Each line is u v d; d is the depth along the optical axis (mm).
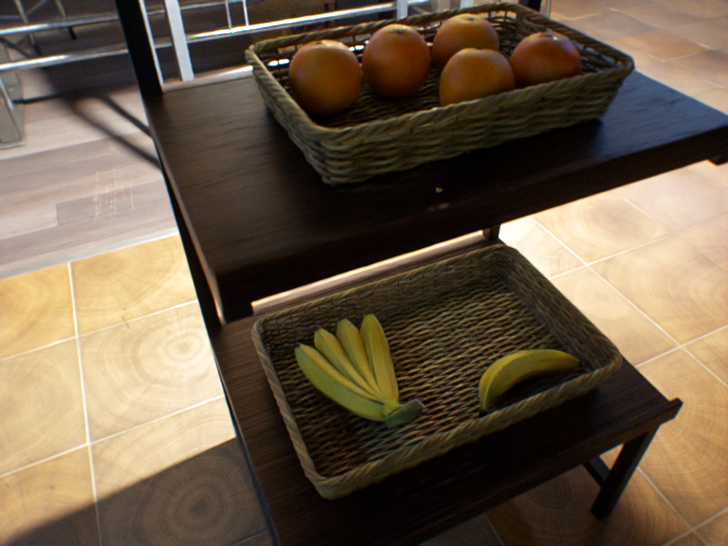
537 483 740
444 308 955
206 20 3112
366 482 708
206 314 912
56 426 1195
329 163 498
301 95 582
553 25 661
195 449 1151
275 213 493
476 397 823
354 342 832
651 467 1112
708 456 1128
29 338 1381
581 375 849
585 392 821
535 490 1079
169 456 1140
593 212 1745
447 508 687
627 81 690
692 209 1751
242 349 902
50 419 1208
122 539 1018
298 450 691
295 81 579
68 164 1989
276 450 768
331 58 564
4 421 1205
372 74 613
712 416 1197
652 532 1018
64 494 1082
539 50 577
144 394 1254
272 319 862
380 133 482
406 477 737
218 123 619
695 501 1060
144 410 1222
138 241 1658
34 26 2323
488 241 1100
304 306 876
